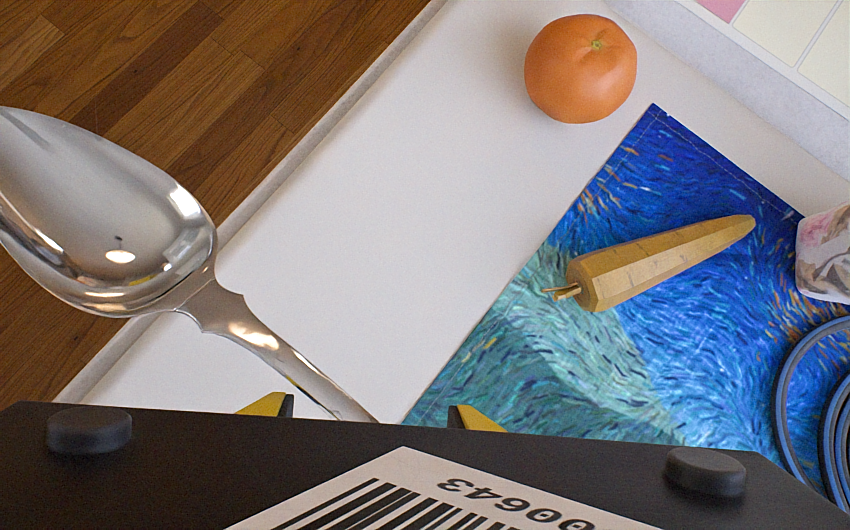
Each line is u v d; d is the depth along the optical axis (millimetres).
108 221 189
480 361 401
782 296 430
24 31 1222
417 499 50
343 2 1302
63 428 54
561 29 405
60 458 53
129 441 57
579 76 398
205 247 181
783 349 422
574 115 414
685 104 457
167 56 1239
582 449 65
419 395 393
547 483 56
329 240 410
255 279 400
